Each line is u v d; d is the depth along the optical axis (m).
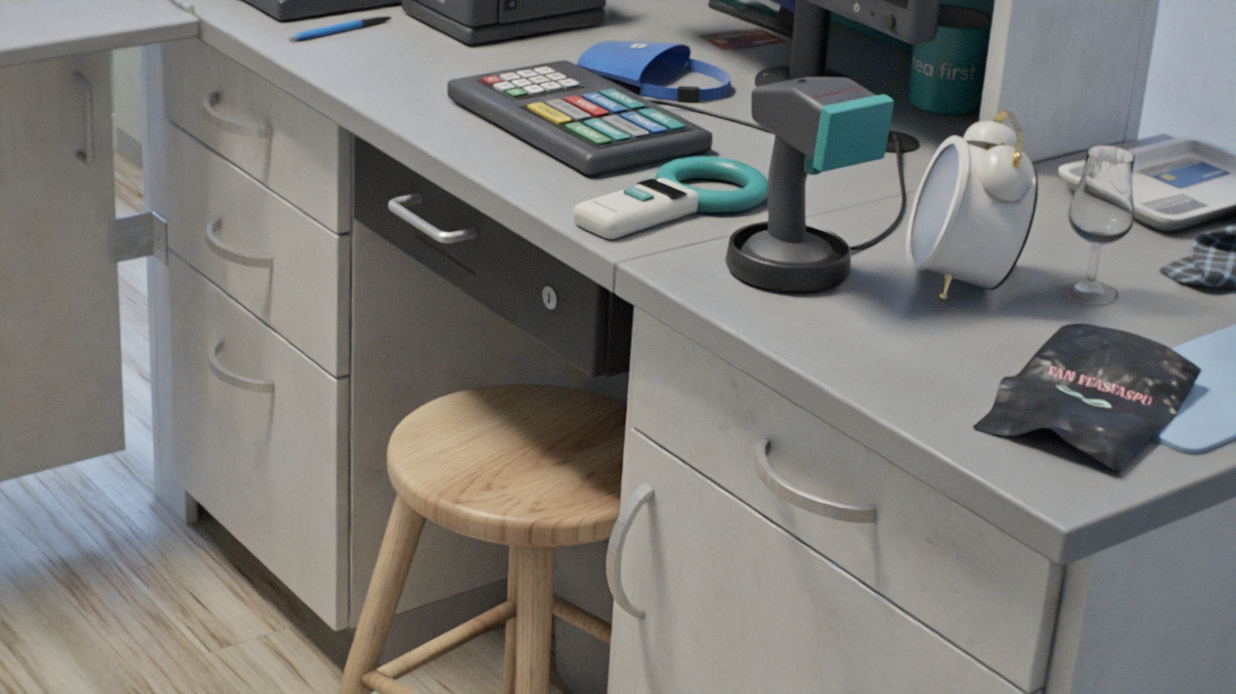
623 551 2.004
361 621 2.244
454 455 2.156
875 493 1.697
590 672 2.537
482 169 2.049
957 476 1.579
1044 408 1.619
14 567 2.750
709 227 1.955
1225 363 1.753
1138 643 1.622
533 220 1.961
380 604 2.225
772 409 1.780
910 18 2.067
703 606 1.920
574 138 2.070
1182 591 1.632
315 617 2.693
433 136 2.120
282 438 2.540
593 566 2.461
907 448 1.617
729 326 1.769
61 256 2.690
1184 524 1.597
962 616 1.645
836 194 2.048
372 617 2.232
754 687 1.883
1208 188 2.115
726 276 1.859
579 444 2.195
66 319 2.728
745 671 1.889
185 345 2.710
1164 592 1.617
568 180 2.037
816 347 1.743
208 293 2.621
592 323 1.963
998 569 1.602
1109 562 1.555
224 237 2.551
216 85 2.483
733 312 1.794
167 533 2.849
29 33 2.333
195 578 2.755
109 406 2.816
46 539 2.816
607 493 2.105
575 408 2.262
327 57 2.317
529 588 2.084
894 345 1.755
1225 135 3.271
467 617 2.657
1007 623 1.606
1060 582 1.573
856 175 2.096
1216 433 1.639
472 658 2.635
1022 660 1.602
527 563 2.080
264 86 2.387
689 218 1.971
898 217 1.993
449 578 2.613
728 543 1.869
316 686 2.561
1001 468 1.578
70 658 2.578
